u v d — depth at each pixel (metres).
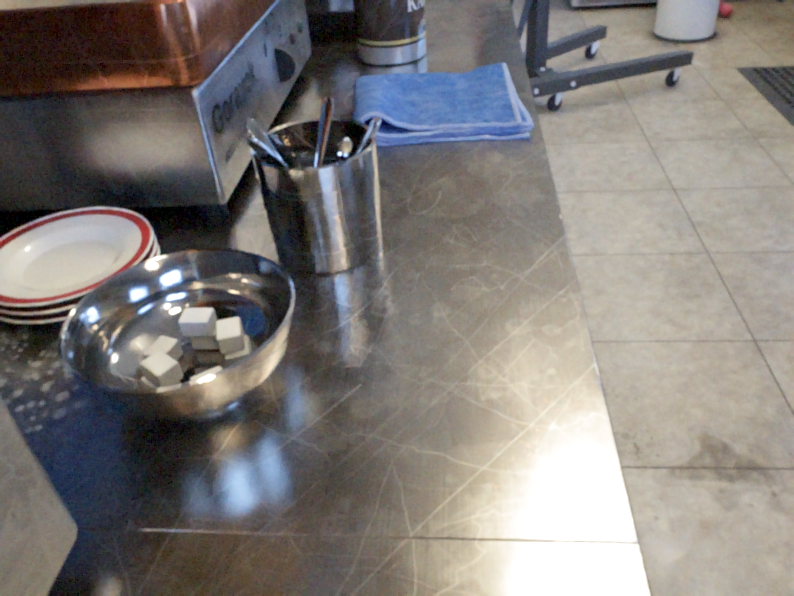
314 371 0.359
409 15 0.730
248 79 0.539
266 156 0.399
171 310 0.383
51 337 0.399
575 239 2.095
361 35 0.752
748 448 1.407
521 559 0.264
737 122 2.703
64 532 0.255
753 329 1.703
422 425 0.323
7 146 0.471
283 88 0.646
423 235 0.462
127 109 0.448
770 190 2.253
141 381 0.340
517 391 0.337
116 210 0.463
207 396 0.302
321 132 0.441
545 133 2.743
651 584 1.186
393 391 0.343
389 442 0.316
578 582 0.254
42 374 0.373
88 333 0.345
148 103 0.444
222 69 0.482
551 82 2.811
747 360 1.616
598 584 0.253
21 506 0.231
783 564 1.197
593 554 0.263
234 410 0.340
